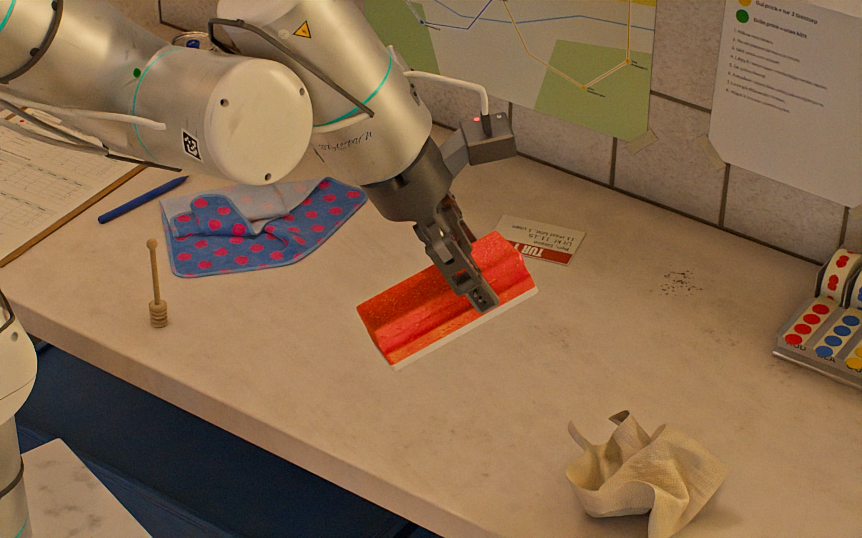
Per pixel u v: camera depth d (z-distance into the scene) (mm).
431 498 1838
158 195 2278
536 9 2244
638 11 2158
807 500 1844
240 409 1948
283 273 2150
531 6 2246
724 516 1823
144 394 2485
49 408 2458
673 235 2226
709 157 2198
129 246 2191
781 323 2084
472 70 2350
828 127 2082
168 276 2142
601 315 2092
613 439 1835
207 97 1445
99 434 2416
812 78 2063
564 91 2279
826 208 2136
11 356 1511
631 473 1802
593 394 1976
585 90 2259
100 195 2275
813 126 2092
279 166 1482
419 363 2015
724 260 2184
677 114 2197
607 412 1952
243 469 2364
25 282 2128
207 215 2213
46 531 1896
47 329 2087
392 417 1940
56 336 2084
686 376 2003
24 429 2414
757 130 2139
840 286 2055
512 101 2336
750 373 2009
